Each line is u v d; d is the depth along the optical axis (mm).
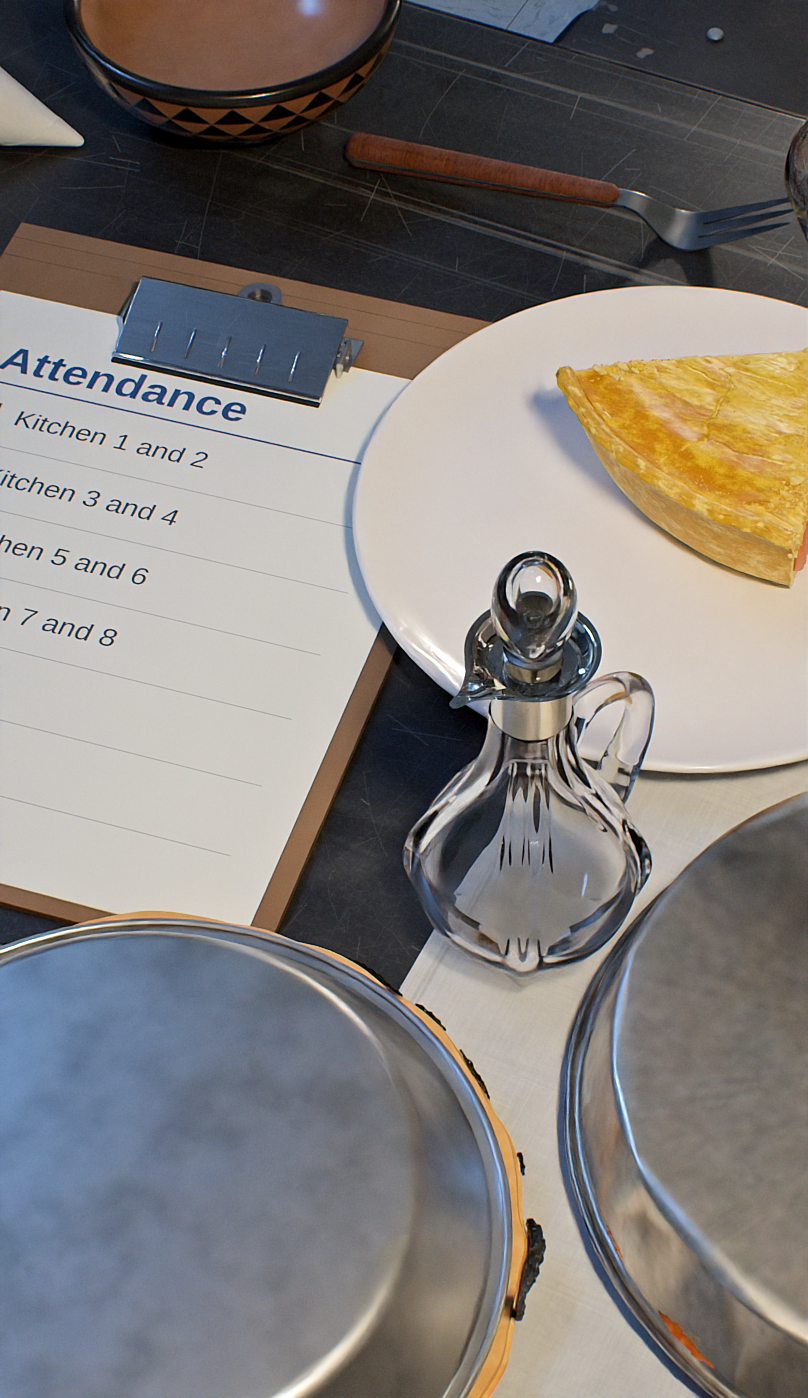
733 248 1207
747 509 1027
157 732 1039
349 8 1254
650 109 1266
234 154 1250
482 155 1247
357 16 1248
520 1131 935
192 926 973
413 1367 850
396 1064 900
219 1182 870
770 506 1028
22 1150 878
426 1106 897
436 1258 864
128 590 1083
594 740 1018
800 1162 873
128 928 973
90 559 1093
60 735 1038
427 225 1219
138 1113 886
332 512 1107
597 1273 902
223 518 1106
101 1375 829
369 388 1150
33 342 1169
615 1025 905
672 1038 901
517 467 1114
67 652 1064
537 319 1153
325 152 1250
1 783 1025
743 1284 847
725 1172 871
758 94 1734
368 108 1268
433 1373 856
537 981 973
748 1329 847
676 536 1074
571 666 879
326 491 1114
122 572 1089
